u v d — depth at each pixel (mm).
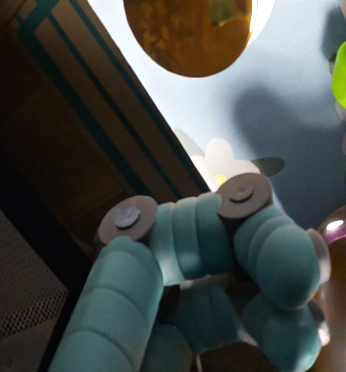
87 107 1428
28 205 1445
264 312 87
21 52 1382
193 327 96
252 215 85
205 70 170
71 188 1643
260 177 92
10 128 1569
